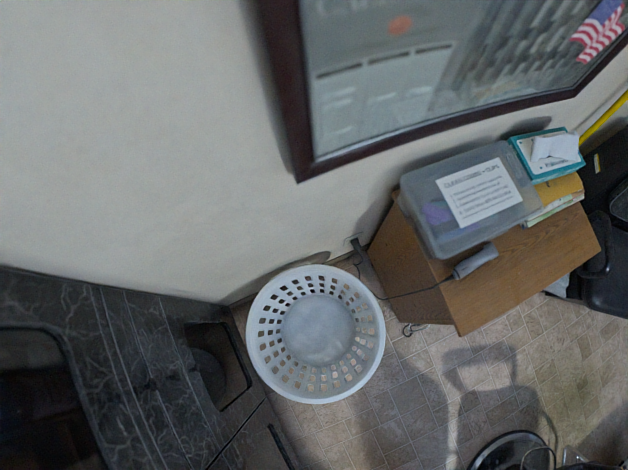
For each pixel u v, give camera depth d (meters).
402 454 1.297
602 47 0.306
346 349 1.343
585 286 1.037
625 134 0.823
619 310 0.982
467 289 0.661
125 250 0.437
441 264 0.670
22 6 0.080
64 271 0.386
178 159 0.308
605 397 1.301
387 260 1.090
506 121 0.570
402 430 1.315
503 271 0.666
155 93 0.209
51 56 0.124
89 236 0.347
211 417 0.700
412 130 0.425
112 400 0.381
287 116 0.279
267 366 1.019
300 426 1.324
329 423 1.325
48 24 0.103
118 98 0.192
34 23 0.096
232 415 0.825
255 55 0.220
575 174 0.656
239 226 0.570
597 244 0.674
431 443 1.302
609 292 0.984
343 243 1.121
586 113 0.688
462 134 0.564
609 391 1.305
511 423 1.304
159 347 0.619
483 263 0.644
